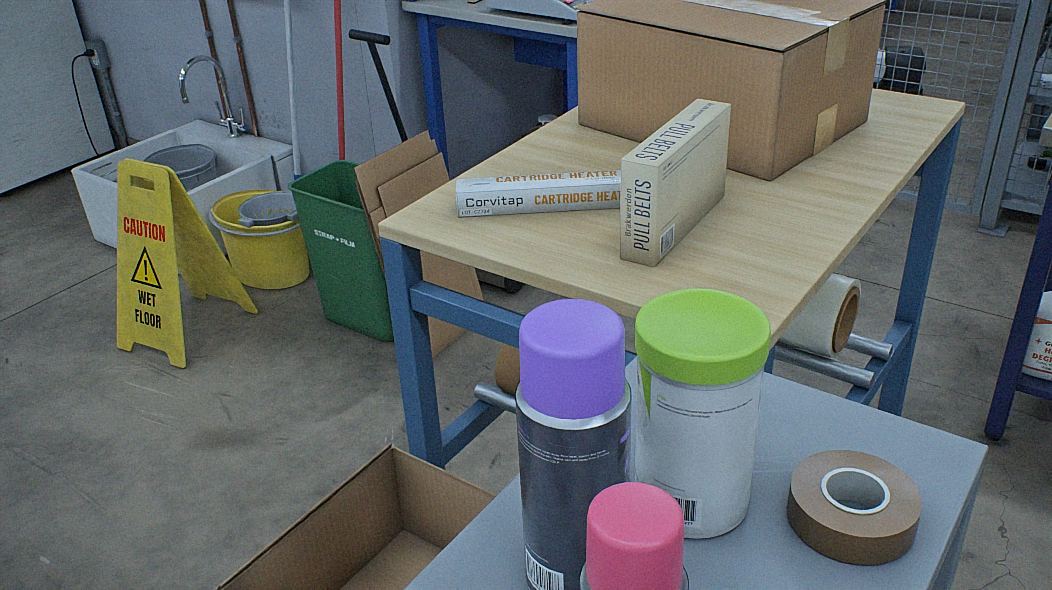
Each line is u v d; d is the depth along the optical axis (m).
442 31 3.468
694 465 0.615
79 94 4.353
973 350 2.943
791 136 1.123
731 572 0.624
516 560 0.641
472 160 3.831
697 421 0.596
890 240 3.551
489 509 0.682
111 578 2.311
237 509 2.492
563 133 1.282
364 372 2.985
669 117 1.189
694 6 1.199
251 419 2.810
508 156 1.225
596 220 1.062
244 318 3.288
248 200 3.425
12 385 3.012
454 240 1.037
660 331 0.600
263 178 3.723
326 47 3.451
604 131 1.277
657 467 0.631
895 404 1.553
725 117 1.035
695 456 0.611
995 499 2.404
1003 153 3.423
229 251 3.442
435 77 3.374
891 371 1.530
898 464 0.704
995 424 2.558
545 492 0.550
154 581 2.296
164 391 2.948
